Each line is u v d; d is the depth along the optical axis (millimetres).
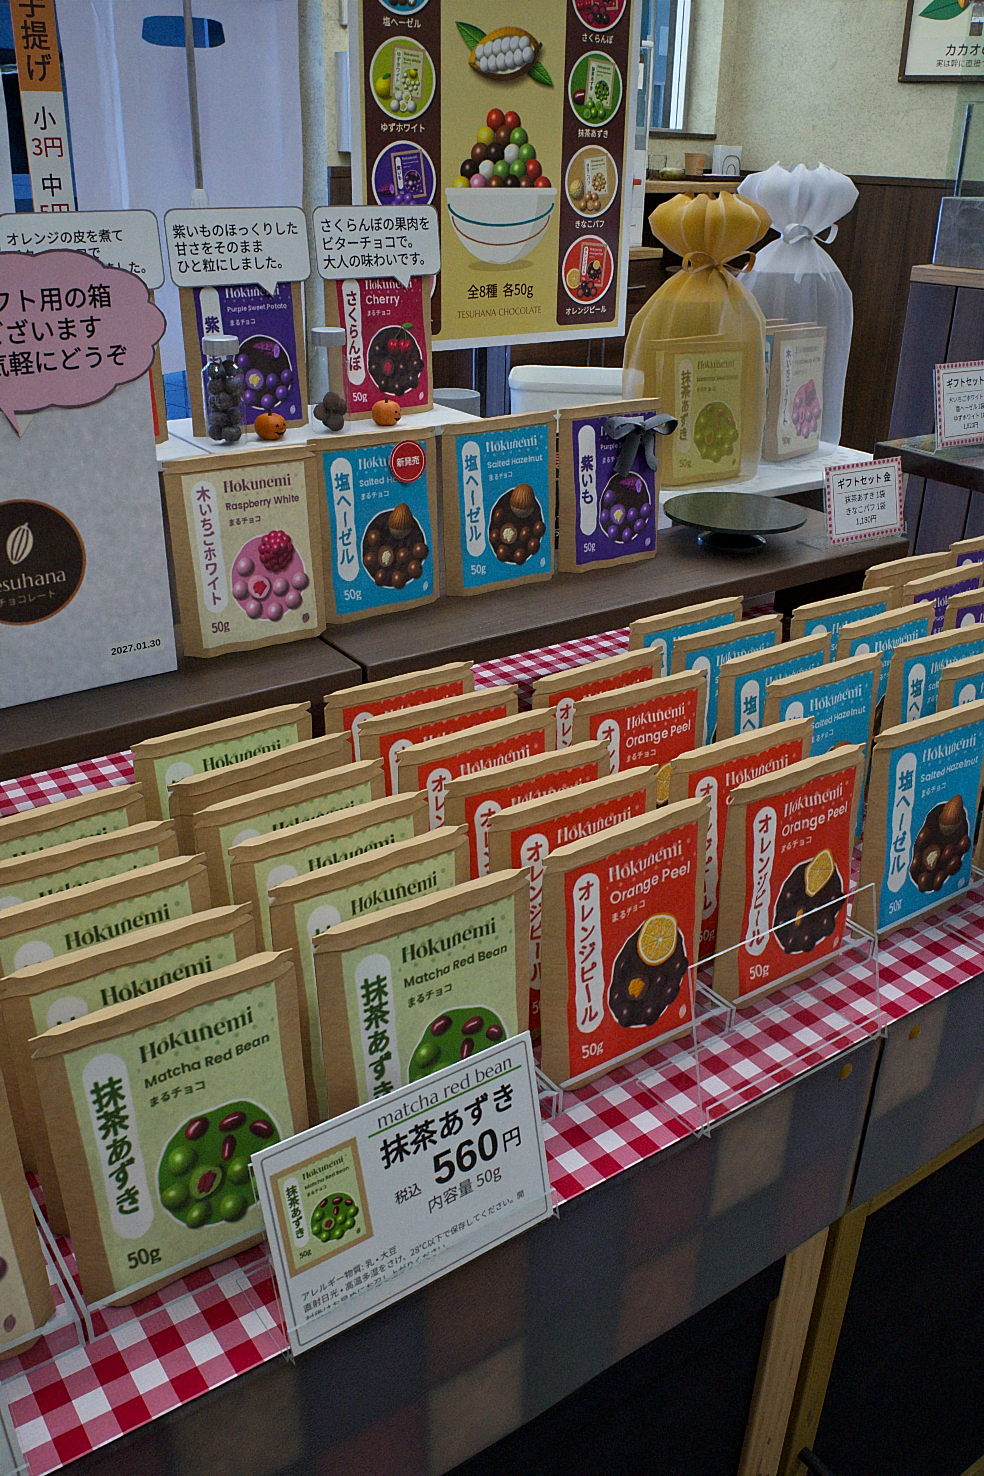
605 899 539
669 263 4801
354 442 790
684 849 559
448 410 1025
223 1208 465
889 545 1015
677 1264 572
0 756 643
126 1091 424
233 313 900
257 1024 449
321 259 925
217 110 982
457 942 492
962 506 2515
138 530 698
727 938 600
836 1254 685
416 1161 446
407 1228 448
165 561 714
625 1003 568
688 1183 550
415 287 979
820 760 599
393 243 955
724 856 581
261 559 763
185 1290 459
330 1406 461
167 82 953
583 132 1166
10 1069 487
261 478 748
